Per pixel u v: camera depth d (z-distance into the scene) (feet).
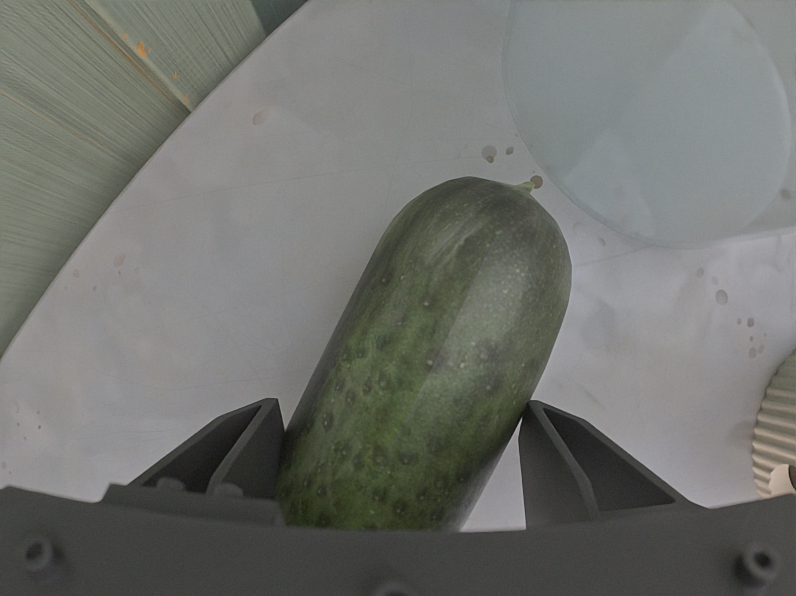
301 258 0.506
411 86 0.522
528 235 0.343
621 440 0.489
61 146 0.497
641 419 0.491
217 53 0.539
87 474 0.485
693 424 0.490
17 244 0.534
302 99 0.521
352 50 0.526
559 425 0.353
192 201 0.511
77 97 0.468
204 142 0.517
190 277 0.504
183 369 0.496
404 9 0.530
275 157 0.515
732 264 0.505
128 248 0.507
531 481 0.349
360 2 0.531
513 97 0.480
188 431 0.490
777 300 0.502
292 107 0.520
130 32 0.405
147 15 0.407
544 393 0.494
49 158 0.493
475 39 0.527
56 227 0.584
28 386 0.493
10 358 0.496
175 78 0.512
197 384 0.495
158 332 0.499
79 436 0.489
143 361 0.497
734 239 0.395
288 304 0.502
